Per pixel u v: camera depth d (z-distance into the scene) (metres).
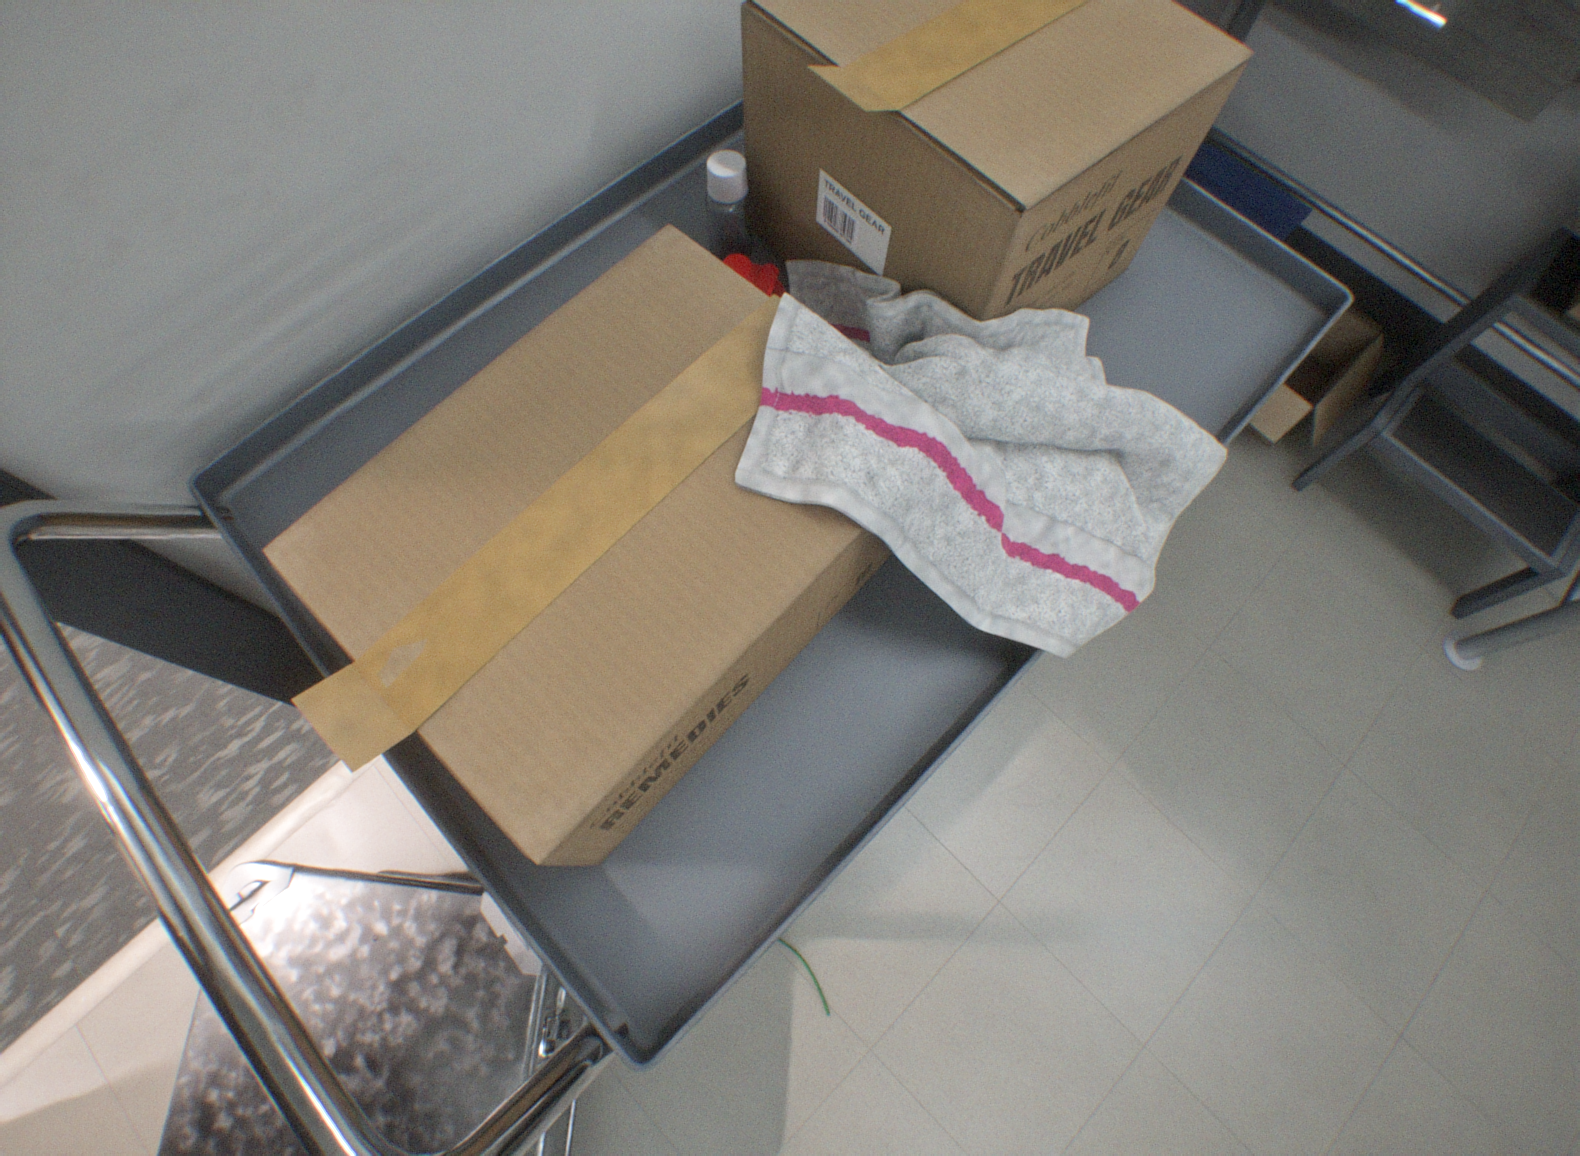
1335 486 1.461
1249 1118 1.077
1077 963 1.156
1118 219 0.497
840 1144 1.068
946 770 1.262
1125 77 0.423
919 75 0.419
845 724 0.479
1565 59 0.725
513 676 0.351
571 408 0.403
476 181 0.537
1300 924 1.174
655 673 0.352
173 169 0.391
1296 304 0.603
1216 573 1.391
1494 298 1.159
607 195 0.607
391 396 0.564
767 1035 1.120
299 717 1.285
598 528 0.377
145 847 0.317
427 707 0.345
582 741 0.341
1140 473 0.469
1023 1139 1.070
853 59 0.426
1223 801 1.244
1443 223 1.370
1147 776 1.259
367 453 0.547
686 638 0.358
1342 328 1.468
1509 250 1.316
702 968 0.428
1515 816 1.232
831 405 0.386
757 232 0.616
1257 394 0.569
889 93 0.413
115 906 1.170
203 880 0.322
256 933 0.847
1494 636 1.253
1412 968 1.149
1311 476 1.409
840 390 0.386
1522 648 1.341
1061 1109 1.084
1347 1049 1.109
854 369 0.397
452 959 0.841
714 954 0.431
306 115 0.422
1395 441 1.240
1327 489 1.457
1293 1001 1.134
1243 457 1.480
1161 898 1.190
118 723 1.277
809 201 0.531
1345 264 1.556
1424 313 1.499
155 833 0.322
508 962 0.841
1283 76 1.409
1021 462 0.458
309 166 0.444
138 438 0.481
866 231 0.501
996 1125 1.077
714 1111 1.083
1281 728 1.288
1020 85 0.419
